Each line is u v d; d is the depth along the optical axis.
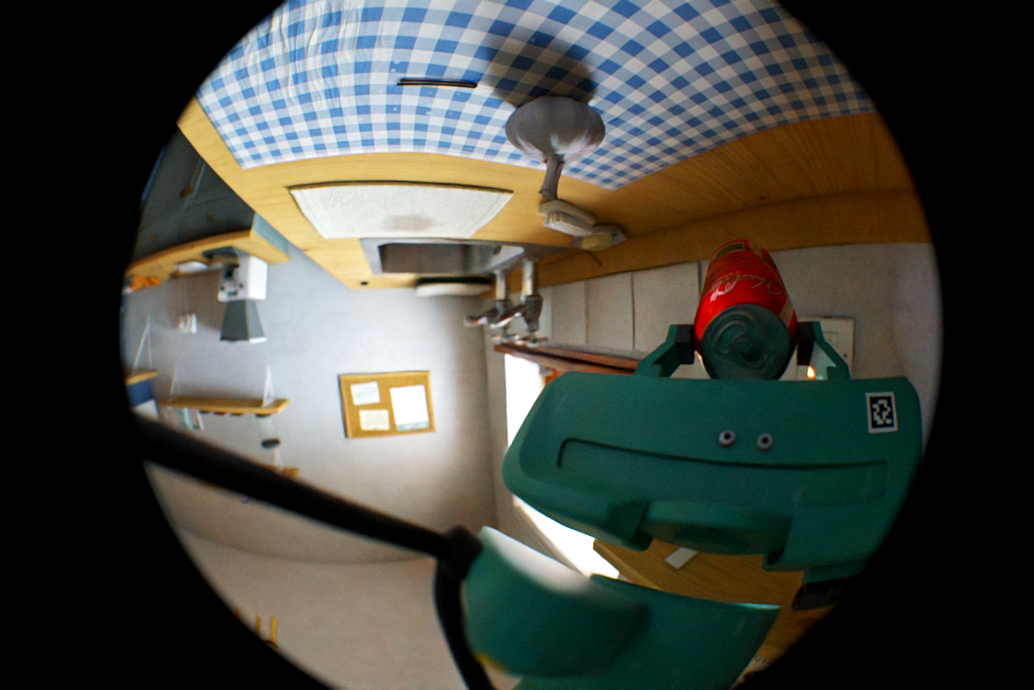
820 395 0.069
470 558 0.053
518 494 0.102
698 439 0.091
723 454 0.081
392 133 0.167
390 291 1.192
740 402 0.091
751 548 0.061
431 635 0.681
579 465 0.111
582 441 0.120
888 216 0.101
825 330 0.217
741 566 0.172
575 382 0.147
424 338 1.269
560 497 0.091
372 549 1.111
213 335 0.756
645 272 0.505
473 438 1.381
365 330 1.147
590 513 0.080
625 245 0.528
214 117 0.051
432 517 1.279
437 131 0.177
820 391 0.070
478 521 1.394
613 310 0.591
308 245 0.404
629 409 0.118
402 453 1.222
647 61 0.101
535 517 1.059
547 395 0.146
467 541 0.056
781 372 0.105
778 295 0.102
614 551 0.257
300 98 0.092
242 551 0.650
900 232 0.088
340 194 0.243
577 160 0.236
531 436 0.127
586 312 0.673
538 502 0.095
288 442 0.957
